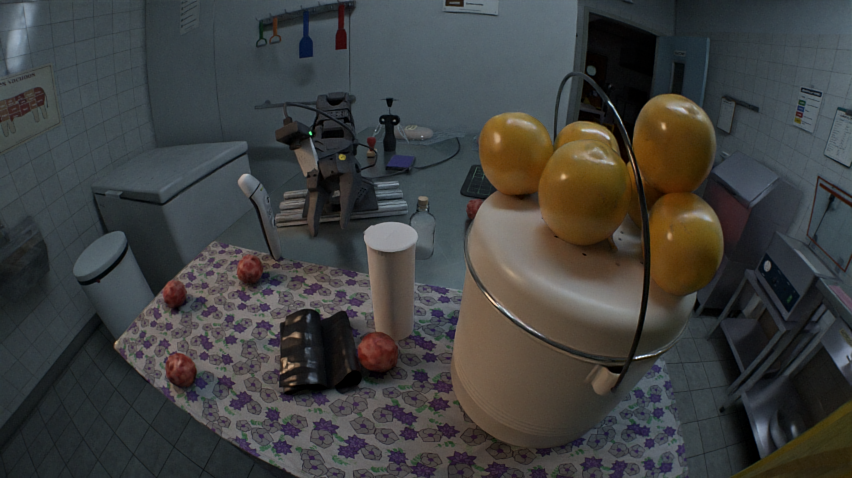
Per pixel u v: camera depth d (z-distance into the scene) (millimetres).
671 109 121
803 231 751
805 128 647
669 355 1253
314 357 309
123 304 827
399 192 661
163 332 322
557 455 232
